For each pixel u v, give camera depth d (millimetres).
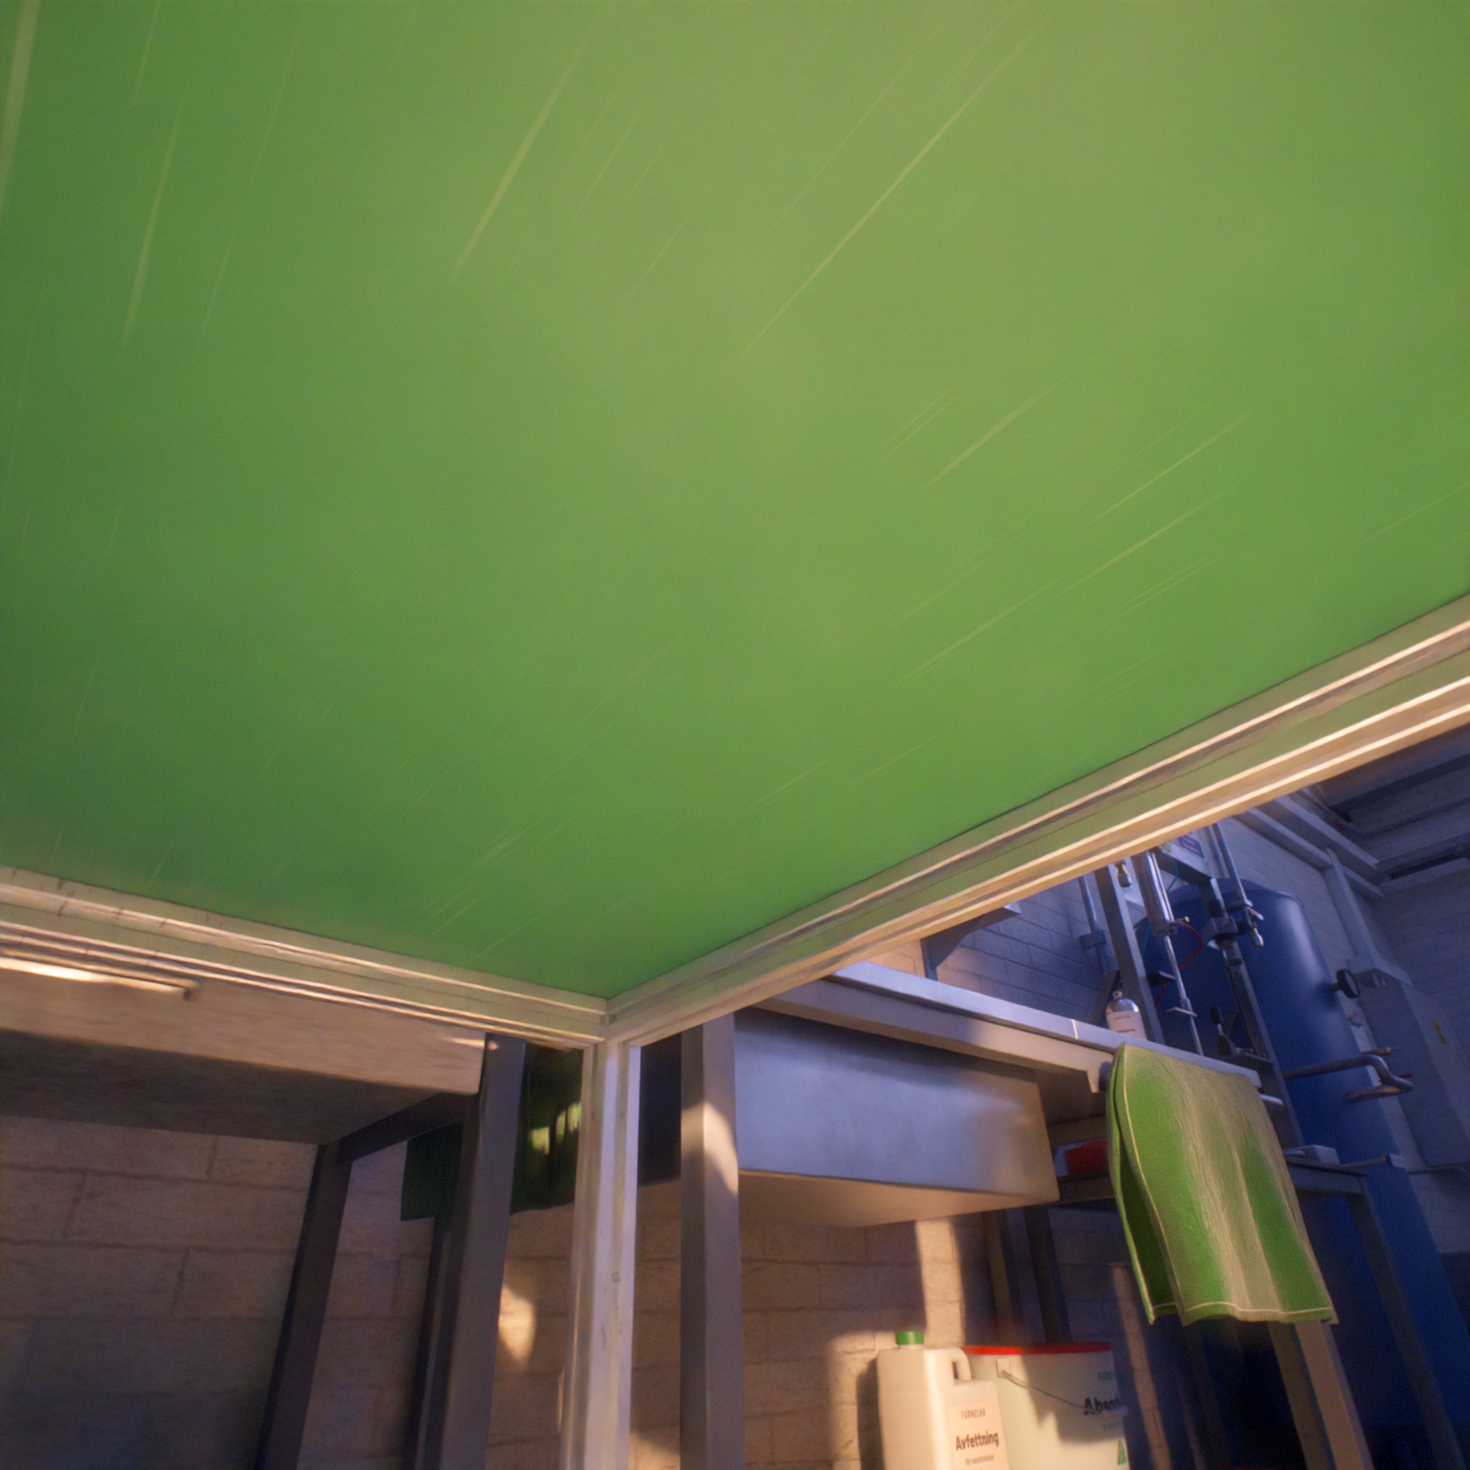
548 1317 1275
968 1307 1798
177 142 197
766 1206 1173
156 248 217
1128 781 423
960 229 218
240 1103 873
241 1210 1098
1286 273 229
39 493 279
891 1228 1761
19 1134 995
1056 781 447
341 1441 1059
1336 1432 1331
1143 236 220
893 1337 1647
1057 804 448
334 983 589
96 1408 937
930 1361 1394
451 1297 735
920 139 201
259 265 221
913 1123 1093
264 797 442
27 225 211
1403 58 188
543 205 211
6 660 348
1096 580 325
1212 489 290
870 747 416
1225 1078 1378
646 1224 1435
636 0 178
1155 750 415
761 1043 995
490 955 635
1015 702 388
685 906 568
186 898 542
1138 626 347
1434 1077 3935
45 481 275
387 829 473
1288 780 385
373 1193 1201
